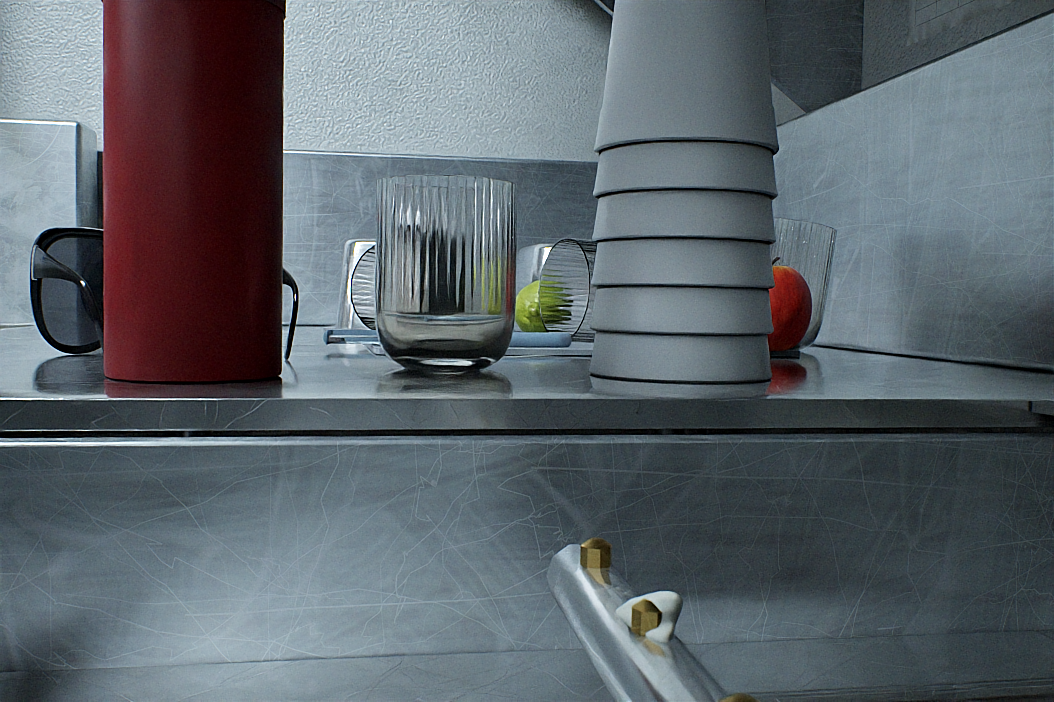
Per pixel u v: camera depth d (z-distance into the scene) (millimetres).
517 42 1310
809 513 401
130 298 414
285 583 369
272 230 439
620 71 481
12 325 1093
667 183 460
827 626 405
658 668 218
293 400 378
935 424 422
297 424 379
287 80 1266
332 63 1273
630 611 241
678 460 391
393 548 375
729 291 466
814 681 358
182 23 406
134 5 407
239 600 366
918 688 354
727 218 462
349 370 506
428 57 1293
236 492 364
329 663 367
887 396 423
